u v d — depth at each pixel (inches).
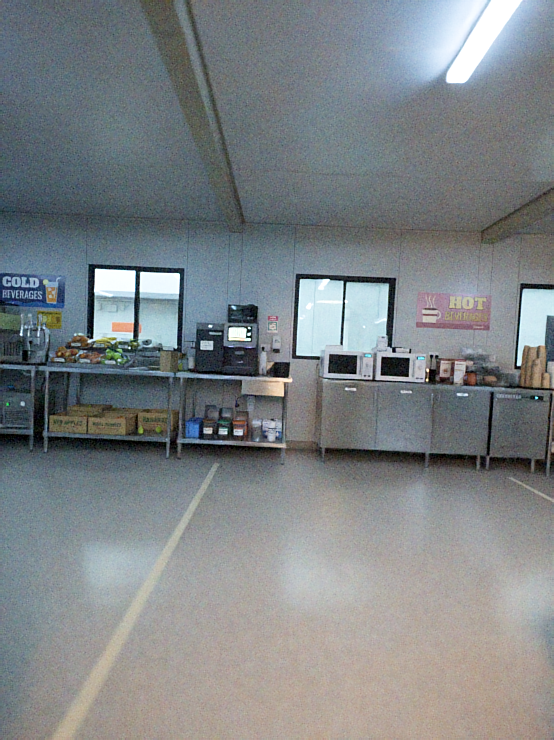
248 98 83.32
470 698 46.19
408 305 161.80
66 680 46.02
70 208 155.62
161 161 113.02
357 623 58.09
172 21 59.33
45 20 66.10
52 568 68.65
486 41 62.90
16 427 145.73
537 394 139.49
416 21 62.72
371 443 141.88
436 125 89.71
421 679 48.54
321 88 79.15
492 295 161.14
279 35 66.64
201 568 70.70
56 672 47.07
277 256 161.71
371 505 104.95
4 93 85.88
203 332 143.42
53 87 83.00
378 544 83.07
